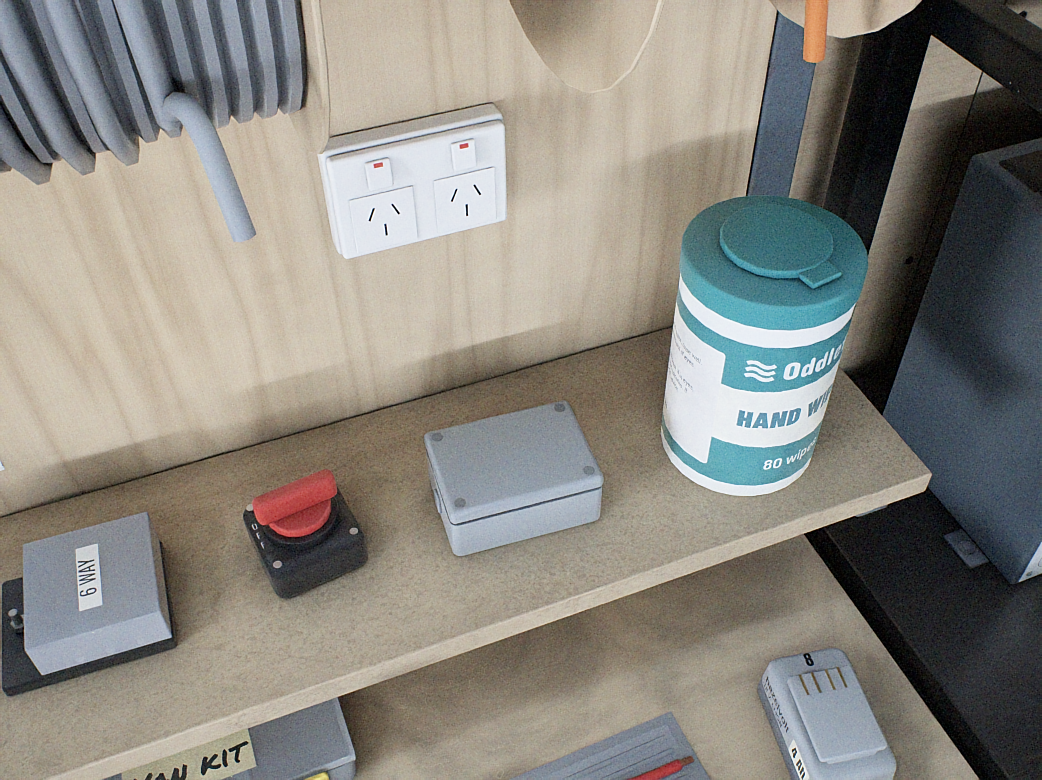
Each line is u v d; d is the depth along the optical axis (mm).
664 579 737
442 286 774
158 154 621
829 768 791
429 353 815
